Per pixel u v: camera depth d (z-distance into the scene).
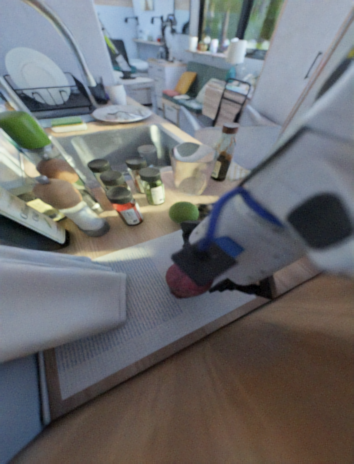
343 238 0.055
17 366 0.182
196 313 0.245
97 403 0.172
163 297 0.258
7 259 0.154
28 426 0.162
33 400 0.178
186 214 0.307
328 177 0.066
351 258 0.052
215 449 0.067
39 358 0.205
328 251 0.059
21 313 0.139
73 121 0.622
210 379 0.119
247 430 0.069
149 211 0.376
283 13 1.121
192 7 2.085
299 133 0.078
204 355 0.168
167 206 0.388
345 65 0.093
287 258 0.125
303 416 0.064
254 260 0.144
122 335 0.226
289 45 1.178
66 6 0.692
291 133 0.086
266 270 0.142
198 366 0.149
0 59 0.740
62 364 0.205
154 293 0.262
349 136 0.064
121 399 0.154
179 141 0.602
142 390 0.153
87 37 0.784
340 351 0.088
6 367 0.172
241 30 1.780
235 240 0.148
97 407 0.161
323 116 0.071
